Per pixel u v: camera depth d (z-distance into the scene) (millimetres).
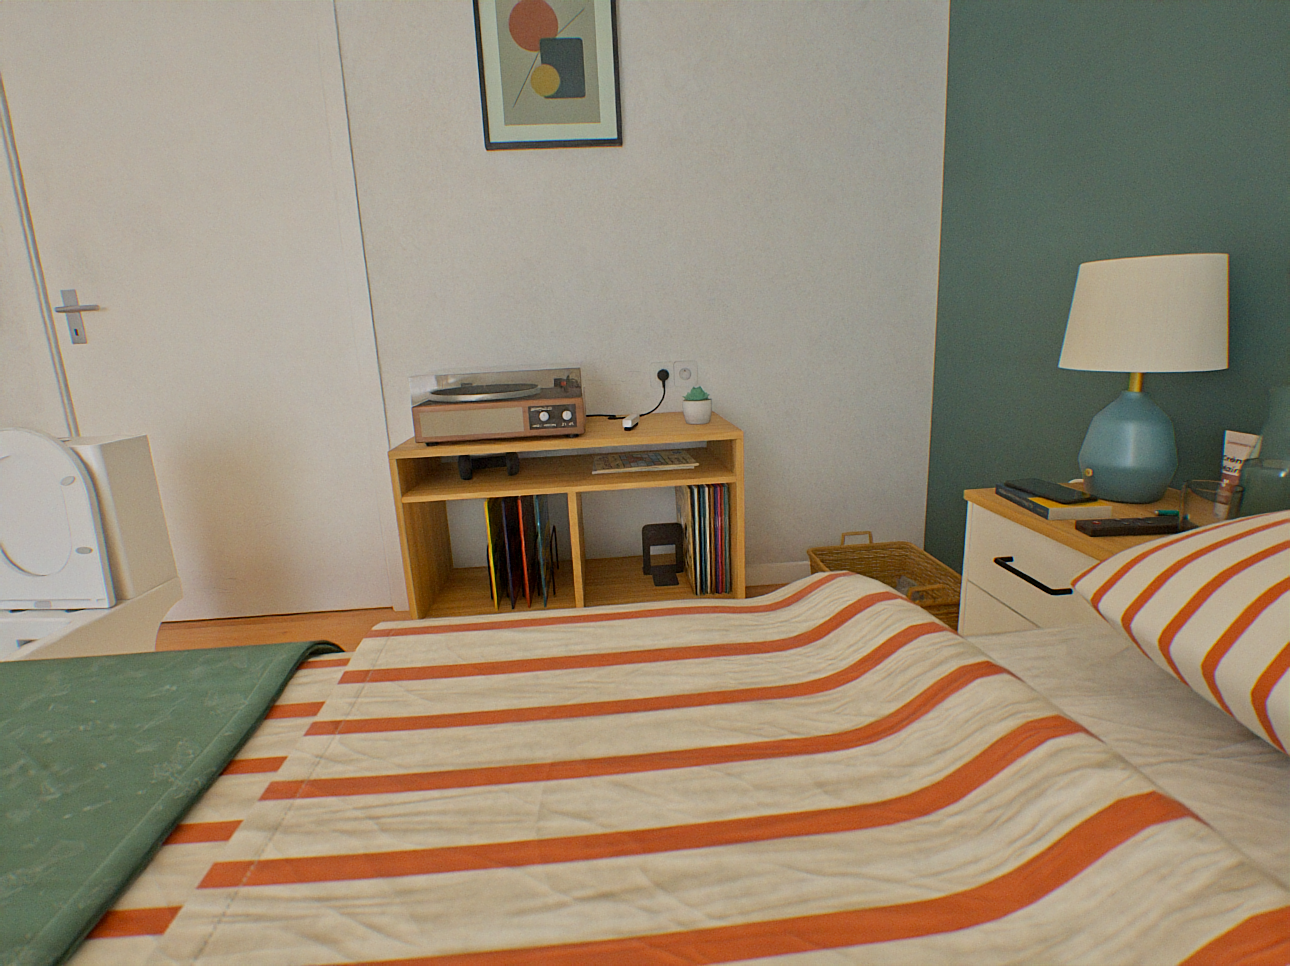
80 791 438
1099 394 1399
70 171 1778
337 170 1814
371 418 1976
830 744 433
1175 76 1155
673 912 315
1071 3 1389
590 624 608
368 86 1783
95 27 1704
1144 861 279
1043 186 1527
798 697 491
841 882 325
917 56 1877
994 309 1752
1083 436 1454
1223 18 1054
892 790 384
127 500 1406
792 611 610
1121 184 1298
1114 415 1132
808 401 2085
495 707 499
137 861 375
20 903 346
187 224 1835
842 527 2192
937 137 1933
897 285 2024
